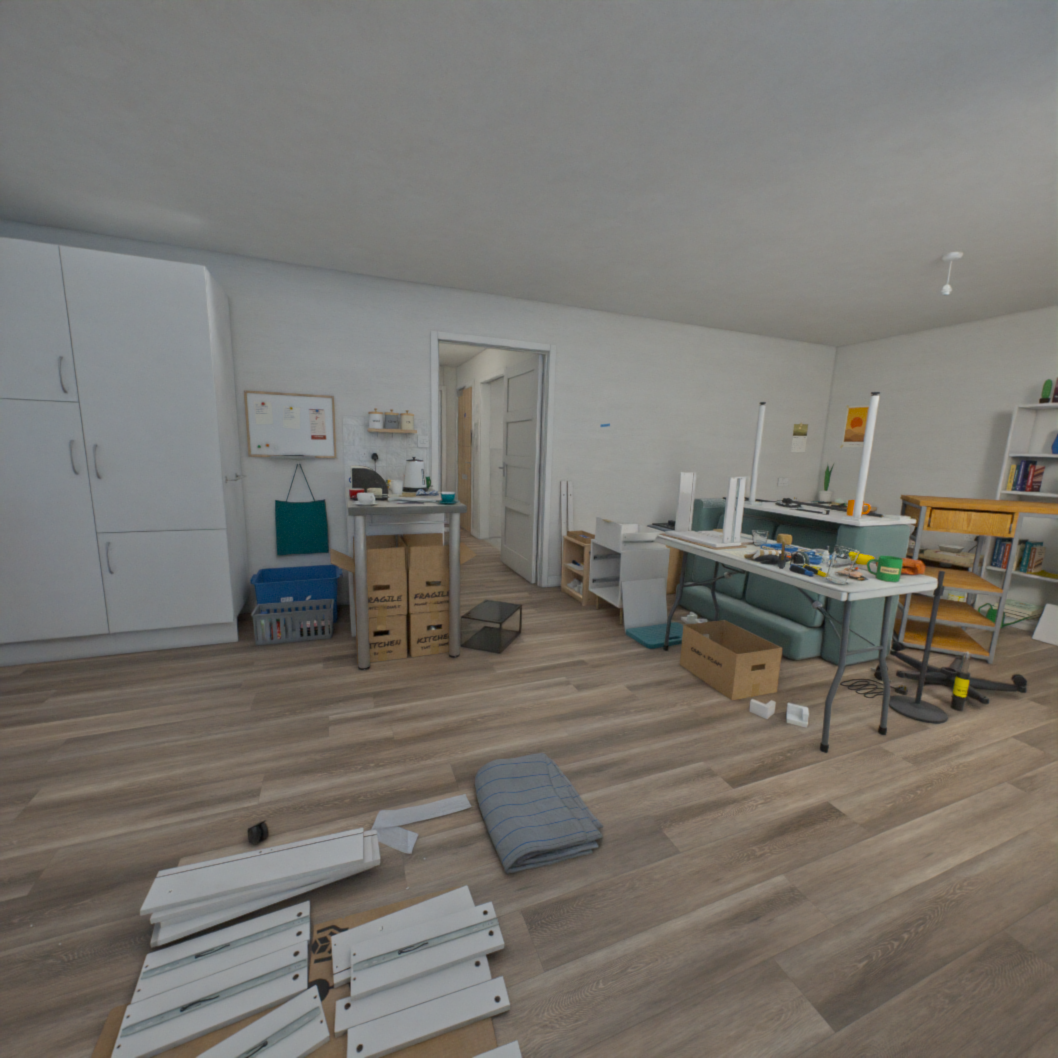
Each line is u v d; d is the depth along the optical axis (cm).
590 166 197.3
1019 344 373.0
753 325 434.9
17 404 234.1
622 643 308.8
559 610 367.7
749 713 230.2
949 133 170.7
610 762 191.2
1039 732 221.5
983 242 255.4
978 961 119.5
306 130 179.7
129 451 253.5
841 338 473.3
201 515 270.6
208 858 142.2
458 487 737.1
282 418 328.5
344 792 170.5
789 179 202.3
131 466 254.9
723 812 166.4
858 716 230.5
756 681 245.3
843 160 188.2
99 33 139.0
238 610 299.8
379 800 167.2
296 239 277.9
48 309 232.3
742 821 162.6
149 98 165.2
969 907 133.8
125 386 248.2
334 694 236.2
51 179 220.0
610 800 170.5
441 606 281.4
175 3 128.6
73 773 176.0
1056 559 356.6
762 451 495.7
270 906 128.1
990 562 376.2
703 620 339.1
